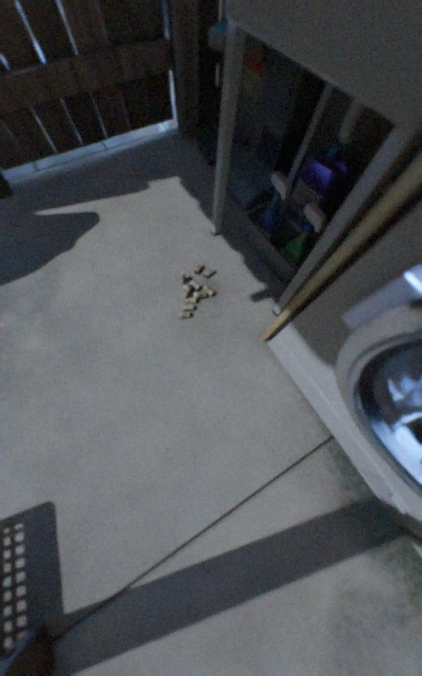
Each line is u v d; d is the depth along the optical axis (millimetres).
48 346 715
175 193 998
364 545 524
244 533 532
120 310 767
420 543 481
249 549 521
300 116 744
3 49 731
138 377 677
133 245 880
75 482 572
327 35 274
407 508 461
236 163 965
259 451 600
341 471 582
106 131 1051
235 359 700
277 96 720
